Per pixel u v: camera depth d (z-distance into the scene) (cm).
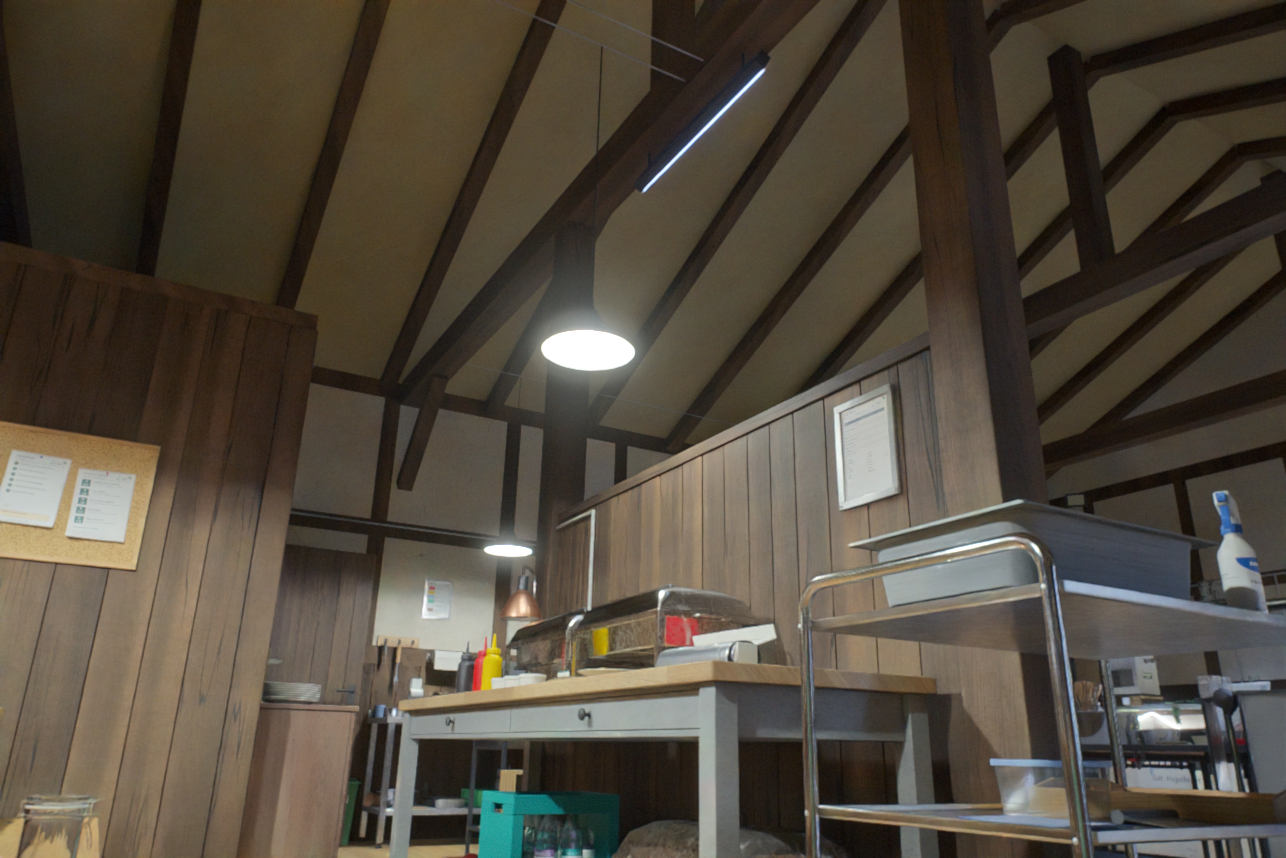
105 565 371.2
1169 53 617.1
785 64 631.7
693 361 845.7
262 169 620.8
